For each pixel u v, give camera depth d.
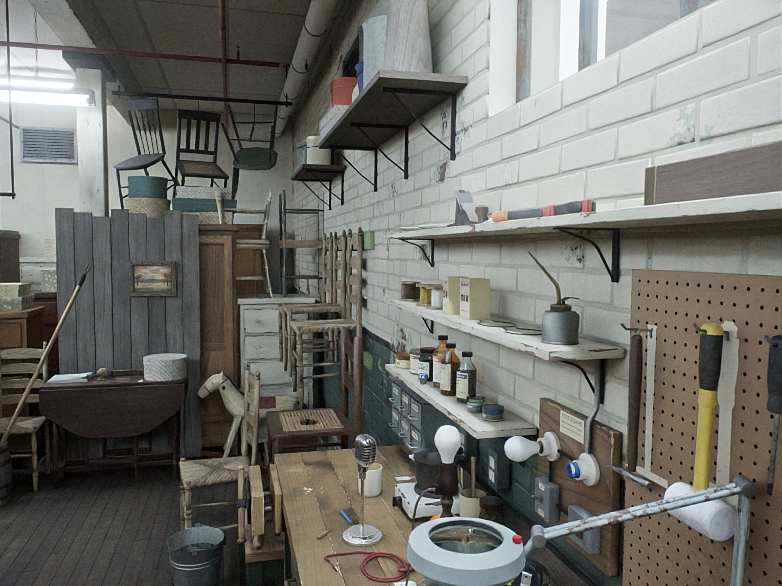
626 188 1.244
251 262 7.325
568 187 1.457
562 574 1.457
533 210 1.339
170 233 4.844
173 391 4.524
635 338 1.120
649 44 1.173
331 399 5.002
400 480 2.165
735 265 0.980
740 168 0.832
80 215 4.680
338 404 4.669
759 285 0.903
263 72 6.010
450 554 0.912
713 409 0.947
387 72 1.995
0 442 4.169
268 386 5.239
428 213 2.499
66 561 3.394
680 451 1.066
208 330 5.057
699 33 1.051
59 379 4.474
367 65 2.334
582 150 1.399
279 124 7.126
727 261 0.995
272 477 2.186
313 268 6.021
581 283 1.409
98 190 4.723
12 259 5.854
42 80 5.931
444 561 0.901
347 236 4.107
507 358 1.792
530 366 1.654
